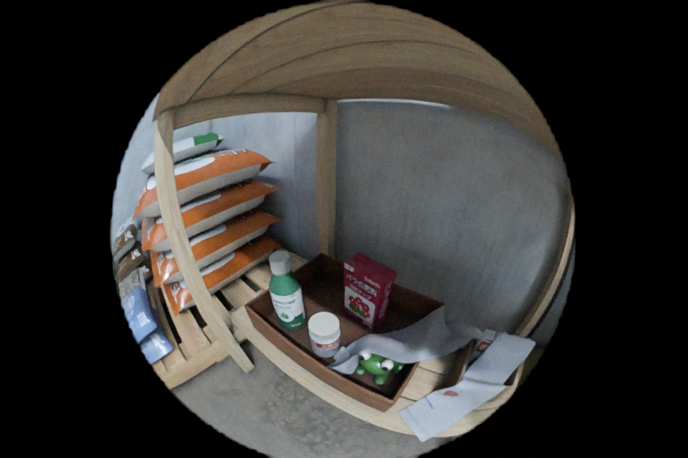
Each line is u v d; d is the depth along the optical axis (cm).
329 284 64.8
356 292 47.6
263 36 8.4
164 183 23.2
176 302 50.9
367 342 38.6
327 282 65.6
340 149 64.4
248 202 70.4
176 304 50.6
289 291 41.9
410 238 62.5
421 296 49.0
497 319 51.1
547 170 26.5
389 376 36.9
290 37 10.1
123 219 62.4
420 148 49.8
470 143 40.8
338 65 20.7
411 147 51.2
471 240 50.6
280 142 78.7
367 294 45.0
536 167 29.6
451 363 38.0
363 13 5.7
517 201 37.7
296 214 89.6
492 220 44.6
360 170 63.5
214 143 87.7
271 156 85.2
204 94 20.9
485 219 45.9
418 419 25.3
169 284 55.4
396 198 60.2
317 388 34.8
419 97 37.3
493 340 28.9
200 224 55.4
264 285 76.4
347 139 61.4
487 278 50.5
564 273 24.9
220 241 64.3
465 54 8.3
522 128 24.8
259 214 78.7
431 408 27.3
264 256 85.1
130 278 37.9
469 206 47.7
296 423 37.8
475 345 33.5
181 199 47.1
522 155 31.8
